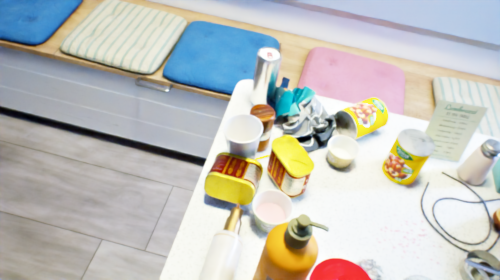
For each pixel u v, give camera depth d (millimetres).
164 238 1606
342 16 1704
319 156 967
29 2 1688
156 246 1581
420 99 1606
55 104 1776
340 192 905
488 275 807
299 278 626
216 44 1633
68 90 1695
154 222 1646
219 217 833
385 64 1662
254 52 1620
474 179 941
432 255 827
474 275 799
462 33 1604
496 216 872
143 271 1512
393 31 1699
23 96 1788
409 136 896
